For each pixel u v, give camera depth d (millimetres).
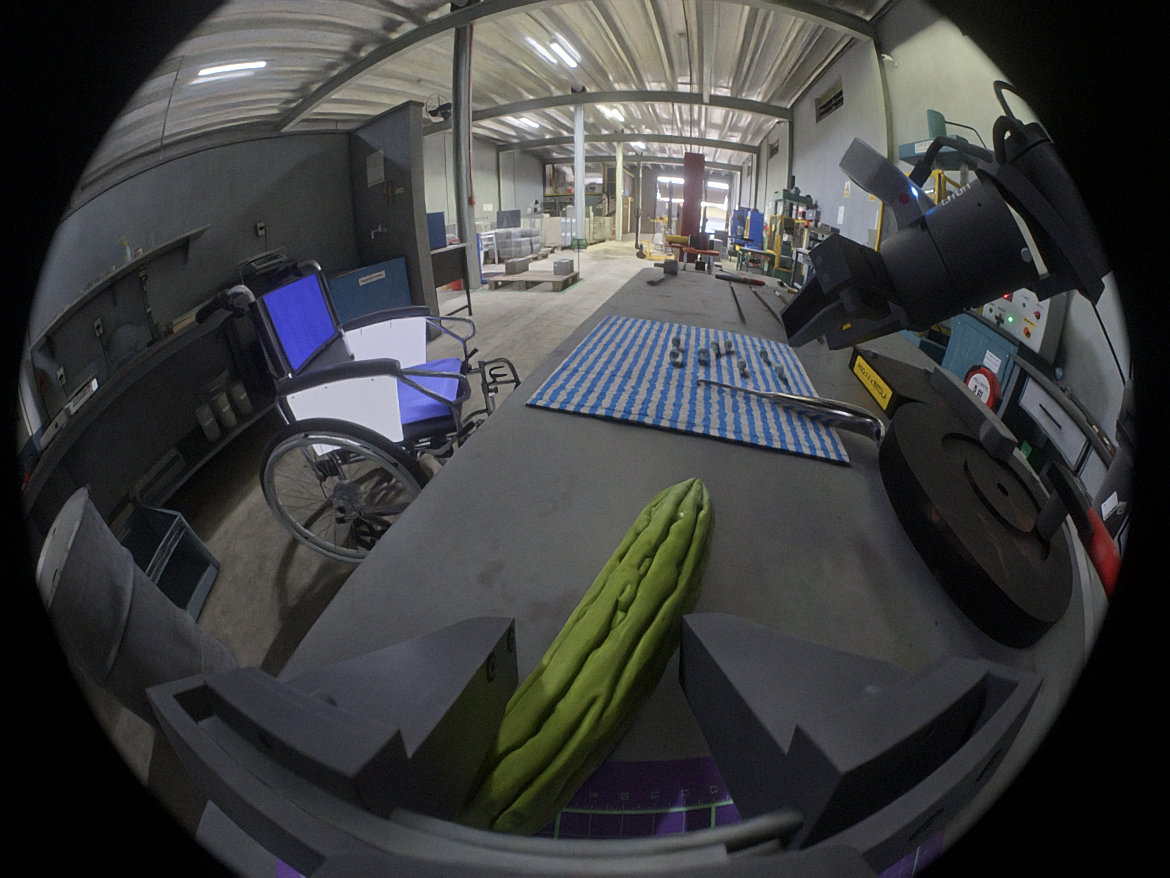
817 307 184
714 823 53
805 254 3651
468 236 3979
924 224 90
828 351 398
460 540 162
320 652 103
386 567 145
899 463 167
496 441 230
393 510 977
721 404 263
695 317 477
